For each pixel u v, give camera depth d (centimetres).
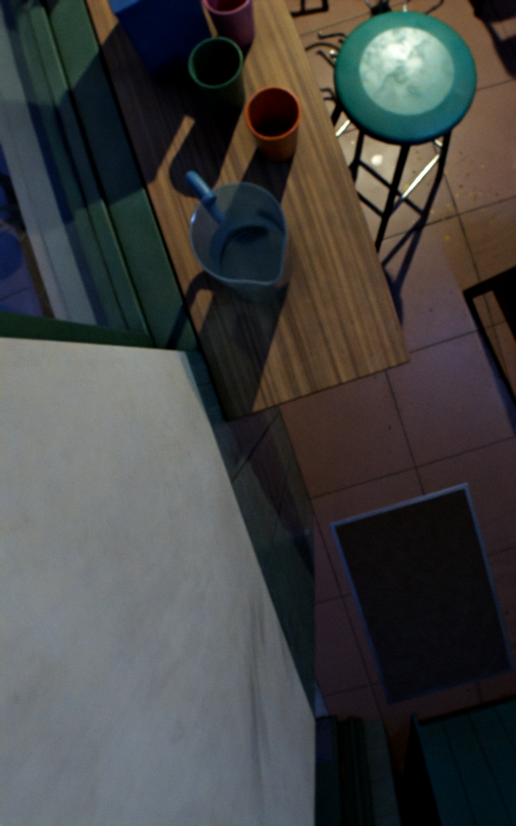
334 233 71.1
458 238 157.4
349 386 167.2
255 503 79.1
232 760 37.3
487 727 156.4
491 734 152.7
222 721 38.2
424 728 166.9
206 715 35.8
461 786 136.8
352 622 177.3
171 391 54.0
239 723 41.6
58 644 22.8
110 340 59.5
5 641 19.5
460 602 171.6
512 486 165.1
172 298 75.0
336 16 152.3
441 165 142.4
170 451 47.5
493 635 171.7
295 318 73.2
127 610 30.2
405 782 183.5
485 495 166.5
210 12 60.4
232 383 75.5
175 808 26.9
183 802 28.0
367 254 71.0
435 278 159.8
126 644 28.7
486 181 154.1
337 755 160.2
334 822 132.8
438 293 160.3
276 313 73.5
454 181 155.3
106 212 73.5
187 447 53.2
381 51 91.7
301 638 80.4
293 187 71.0
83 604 25.9
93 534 29.3
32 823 16.7
